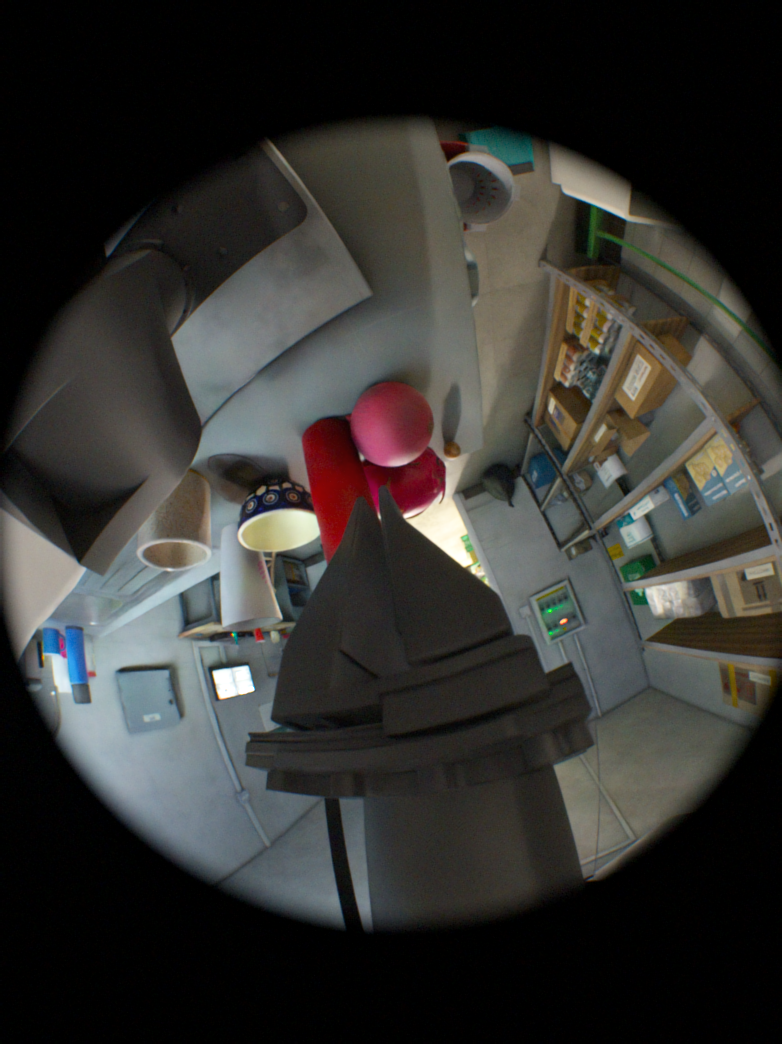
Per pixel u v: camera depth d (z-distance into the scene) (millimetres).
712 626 760
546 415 1617
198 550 263
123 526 55
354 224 104
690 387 458
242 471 279
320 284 127
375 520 117
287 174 55
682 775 560
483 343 1156
